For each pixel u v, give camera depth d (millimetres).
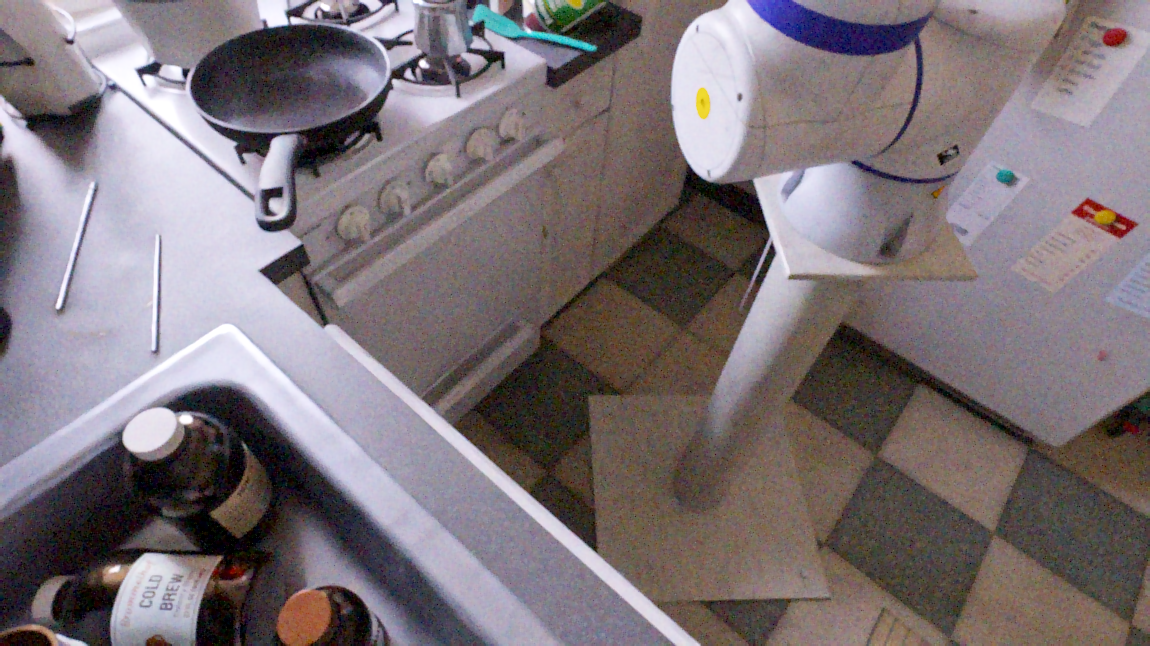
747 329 1020
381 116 921
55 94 865
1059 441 1524
